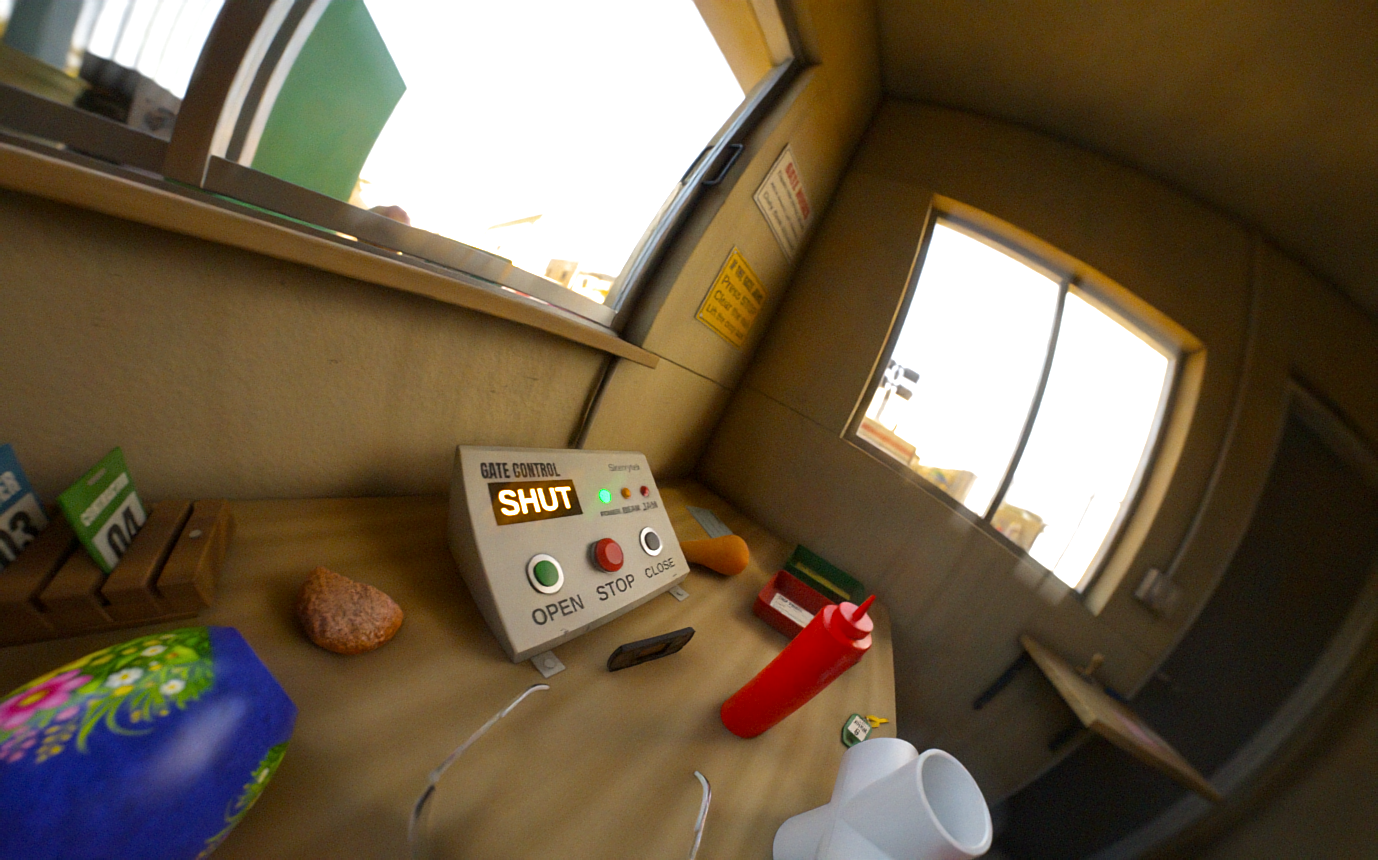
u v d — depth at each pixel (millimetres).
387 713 81
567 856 62
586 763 131
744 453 825
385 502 228
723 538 489
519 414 373
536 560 241
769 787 149
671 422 679
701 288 523
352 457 189
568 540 285
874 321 661
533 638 199
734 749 186
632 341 502
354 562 148
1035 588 398
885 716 258
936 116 452
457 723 108
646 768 145
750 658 323
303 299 96
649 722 192
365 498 209
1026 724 308
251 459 88
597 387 465
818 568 650
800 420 756
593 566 295
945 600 534
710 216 439
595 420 498
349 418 175
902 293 618
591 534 314
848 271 687
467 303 207
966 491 4882
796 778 161
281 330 89
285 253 59
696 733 195
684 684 251
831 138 506
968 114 387
